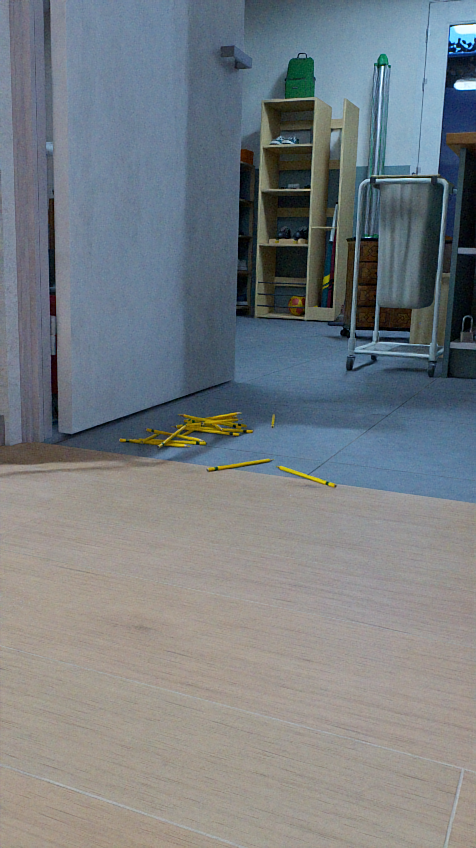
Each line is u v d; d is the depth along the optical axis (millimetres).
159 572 1053
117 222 1919
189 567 1073
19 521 1240
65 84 1668
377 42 5756
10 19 1586
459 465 1679
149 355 2149
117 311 1962
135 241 2012
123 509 1315
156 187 2089
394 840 572
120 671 796
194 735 692
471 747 686
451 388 2773
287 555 1128
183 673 796
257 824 584
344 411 2269
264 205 6005
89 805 599
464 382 2932
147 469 1572
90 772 638
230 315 2681
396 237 3062
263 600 974
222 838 569
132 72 1913
